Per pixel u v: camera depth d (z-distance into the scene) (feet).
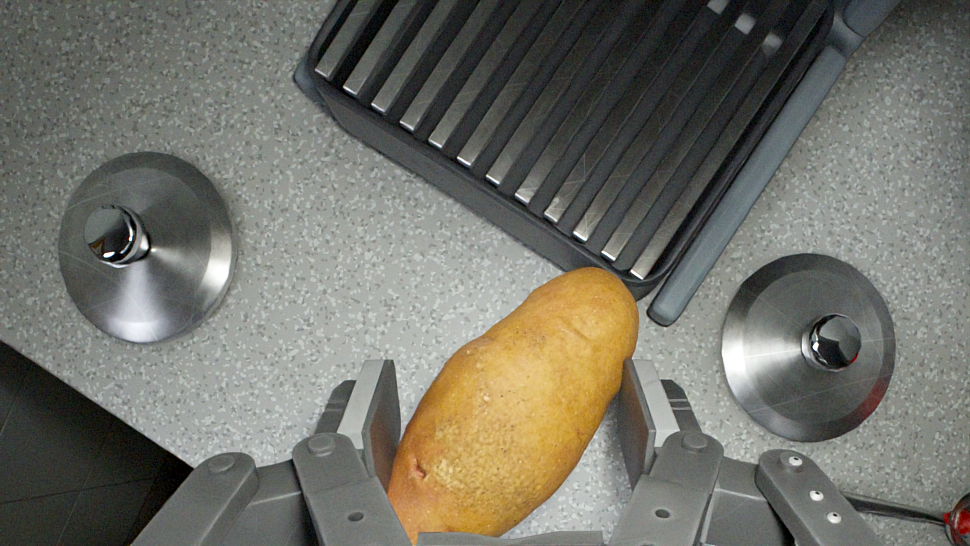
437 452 0.494
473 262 0.732
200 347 0.738
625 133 0.677
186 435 0.757
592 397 0.521
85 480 2.759
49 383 2.174
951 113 0.712
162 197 0.681
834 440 0.782
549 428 0.498
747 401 0.752
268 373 0.747
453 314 0.743
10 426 2.104
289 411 0.756
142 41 0.670
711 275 0.742
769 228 0.734
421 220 0.721
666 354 0.758
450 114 0.579
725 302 0.749
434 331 0.745
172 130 0.690
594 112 0.672
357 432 0.434
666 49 0.573
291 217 0.715
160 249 0.690
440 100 0.664
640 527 0.337
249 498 0.393
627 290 0.544
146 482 3.326
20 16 0.660
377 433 0.464
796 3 0.600
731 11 0.567
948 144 0.719
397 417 0.548
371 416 0.449
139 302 0.702
